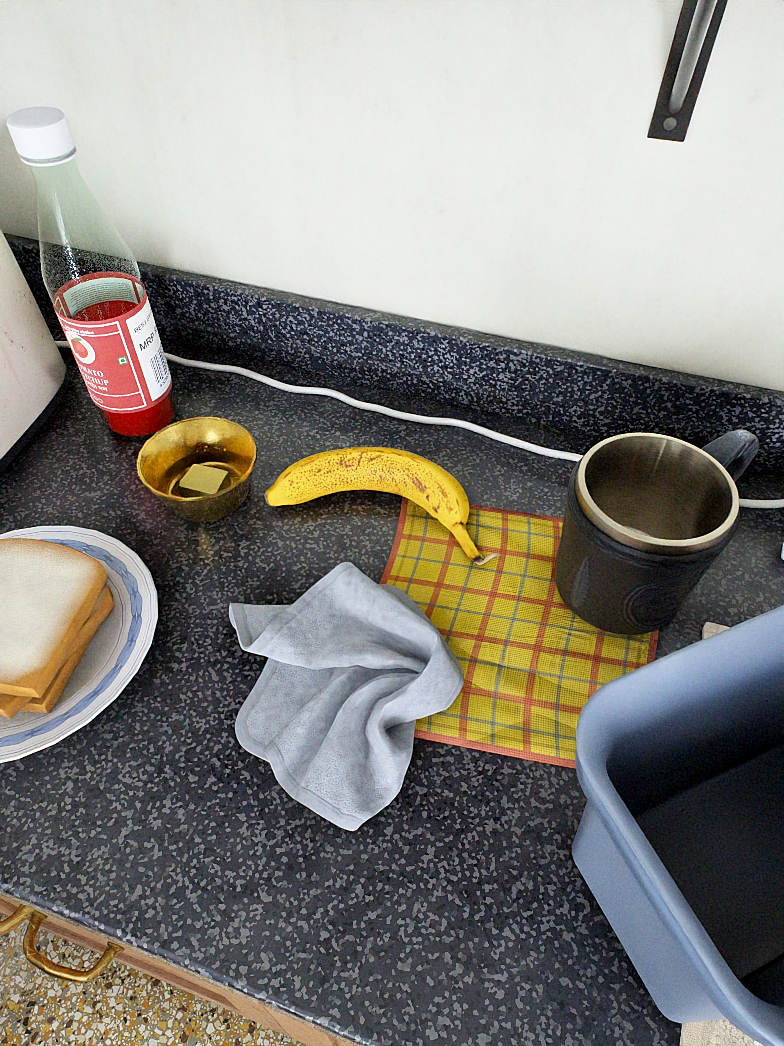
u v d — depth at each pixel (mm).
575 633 482
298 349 645
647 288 515
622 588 438
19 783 419
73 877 387
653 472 475
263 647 450
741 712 346
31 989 1093
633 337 546
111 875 388
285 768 418
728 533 418
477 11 429
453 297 572
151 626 465
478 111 468
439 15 437
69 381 652
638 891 310
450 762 426
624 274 513
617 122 447
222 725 441
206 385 649
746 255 478
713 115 428
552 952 365
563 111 452
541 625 486
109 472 579
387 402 635
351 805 398
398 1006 350
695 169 451
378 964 361
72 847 397
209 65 505
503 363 583
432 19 440
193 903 379
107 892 382
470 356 588
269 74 495
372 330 602
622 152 458
